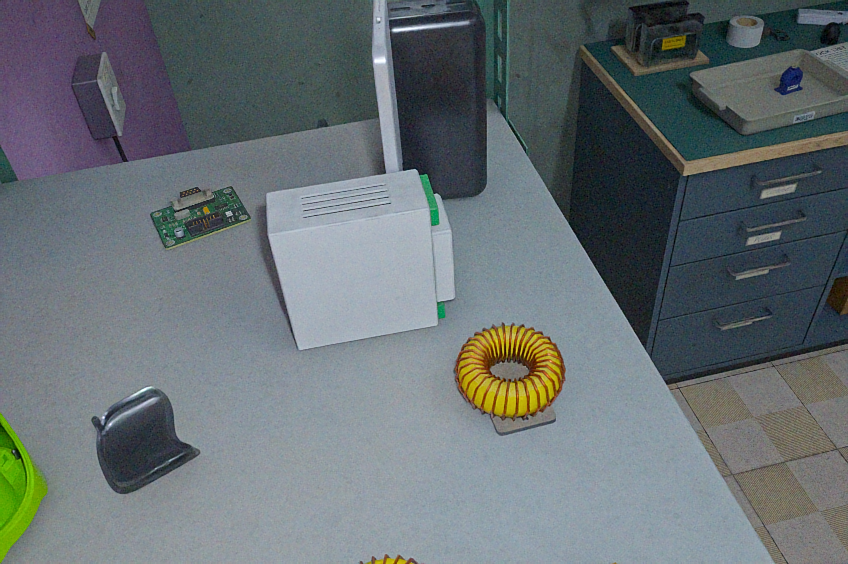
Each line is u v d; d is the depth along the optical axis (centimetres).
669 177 169.1
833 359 226.1
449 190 55.3
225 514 38.2
